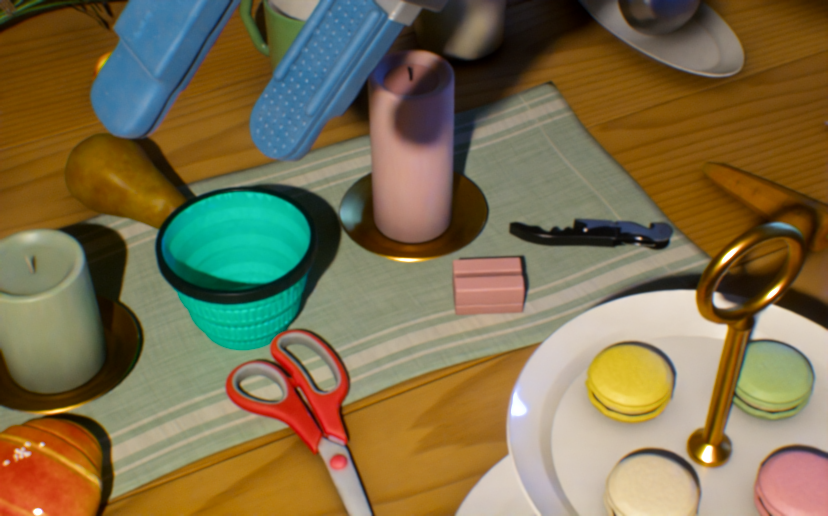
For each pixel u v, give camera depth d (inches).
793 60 45.31
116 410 34.02
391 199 37.36
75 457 30.88
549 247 38.41
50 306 32.16
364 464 32.74
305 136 19.38
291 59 19.40
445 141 36.28
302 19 43.95
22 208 39.90
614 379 25.63
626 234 38.19
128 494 32.14
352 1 18.86
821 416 26.00
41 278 32.74
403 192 36.99
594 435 25.69
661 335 27.58
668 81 44.43
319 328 36.10
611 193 40.12
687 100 43.64
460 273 36.22
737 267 37.80
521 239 38.58
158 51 16.54
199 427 33.56
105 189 37.93
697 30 46.37
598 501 24.55
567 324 27.20
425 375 34.87
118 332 35.74
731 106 43.38
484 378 34.78
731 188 39.58
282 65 19.46
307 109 19.12
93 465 31.09
